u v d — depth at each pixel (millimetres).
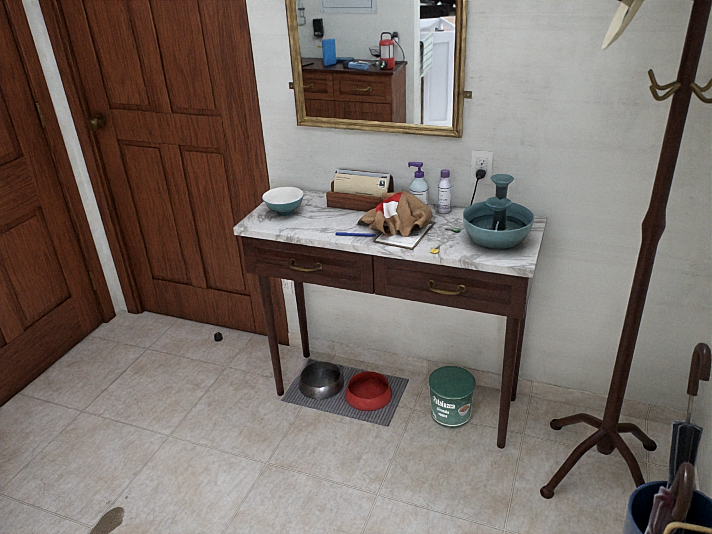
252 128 2305
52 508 2103
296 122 2239
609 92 1814
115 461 2270
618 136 1865
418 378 2581
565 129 1911
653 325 2128
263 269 2163
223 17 2156
